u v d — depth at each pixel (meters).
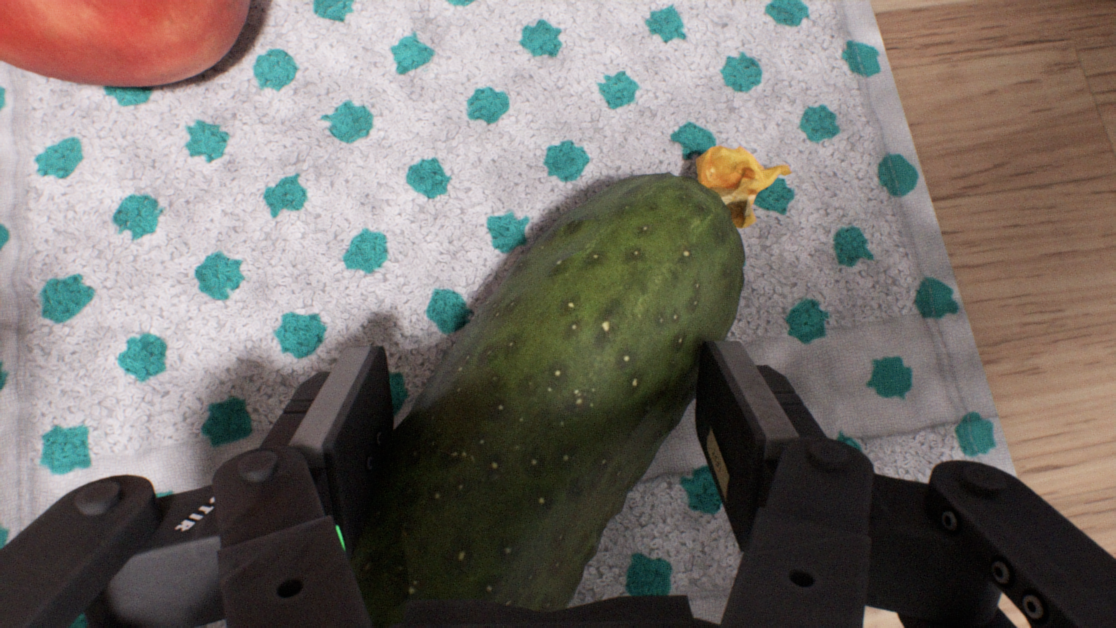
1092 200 0.198
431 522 0.117
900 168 0.191
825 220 0.186
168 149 0.176
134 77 0.158
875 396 0.176
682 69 0.193
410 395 0.168
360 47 0.187
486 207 0.179
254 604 0.067
